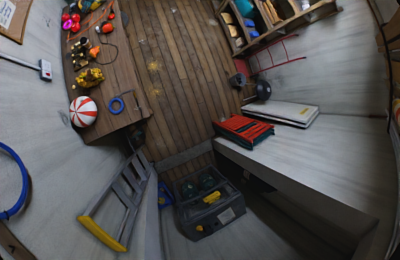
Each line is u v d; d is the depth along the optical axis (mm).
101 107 679
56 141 388
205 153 1947
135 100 759
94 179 608
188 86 1729
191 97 1764
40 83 303
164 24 1469
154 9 1364
